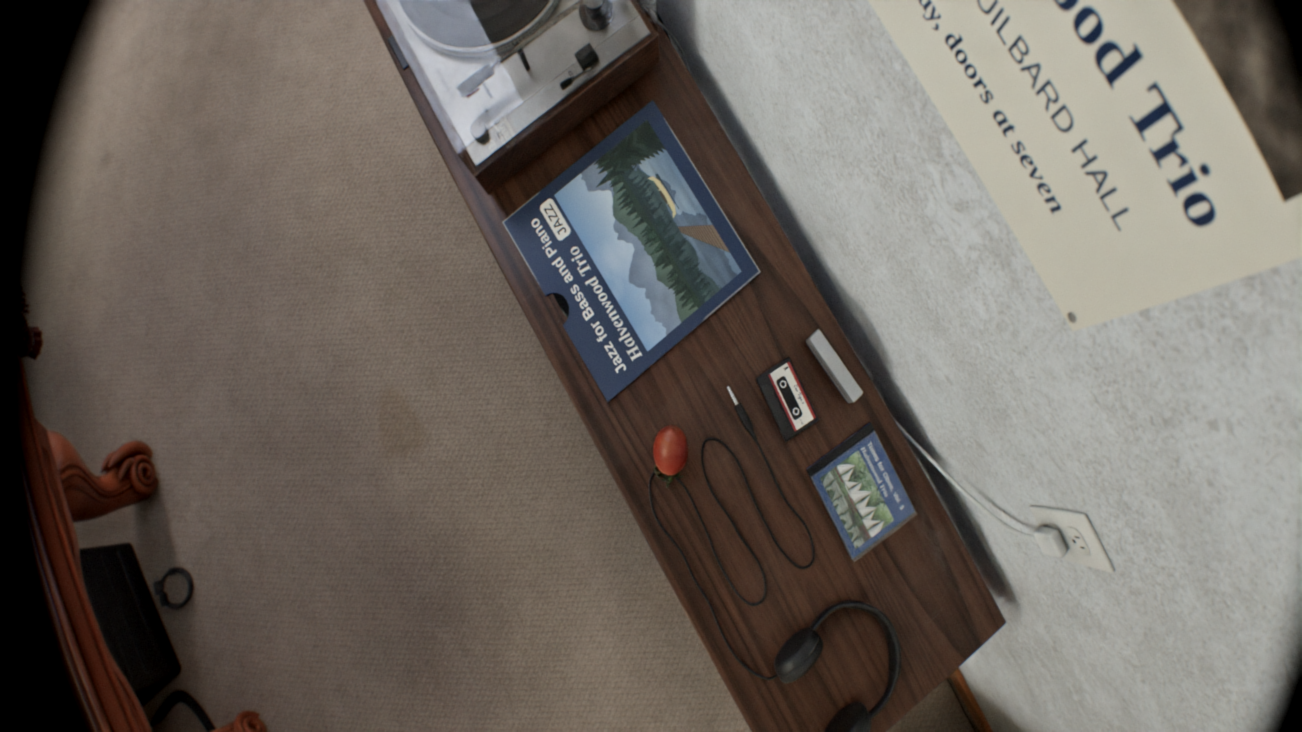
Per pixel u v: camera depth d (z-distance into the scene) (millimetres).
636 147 990
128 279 1707
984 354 677
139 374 1677
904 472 946
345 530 1637
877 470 937
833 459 945
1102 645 729
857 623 924
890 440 951
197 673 1591
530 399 1675
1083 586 710
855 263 881
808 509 940
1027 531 788
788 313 971
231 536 1632
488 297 1703
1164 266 385
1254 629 439
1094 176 405
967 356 715
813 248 1005
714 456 948
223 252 1715
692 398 957
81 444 1654
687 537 935
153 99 1767
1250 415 366
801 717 909
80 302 1699
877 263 815
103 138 1756
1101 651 739
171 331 1691
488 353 1688
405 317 1697
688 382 959
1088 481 599
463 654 1607
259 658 1599
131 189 1736
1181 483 465
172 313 1696
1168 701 628
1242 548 423
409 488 1650
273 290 1703
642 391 957
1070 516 655
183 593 1614
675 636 1615
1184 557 501
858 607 890
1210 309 364
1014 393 657
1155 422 465
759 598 927
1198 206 337
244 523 1636
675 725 1592
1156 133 341
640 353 956
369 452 1659
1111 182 394
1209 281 354
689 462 947
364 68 1772
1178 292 383
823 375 961
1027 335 582
